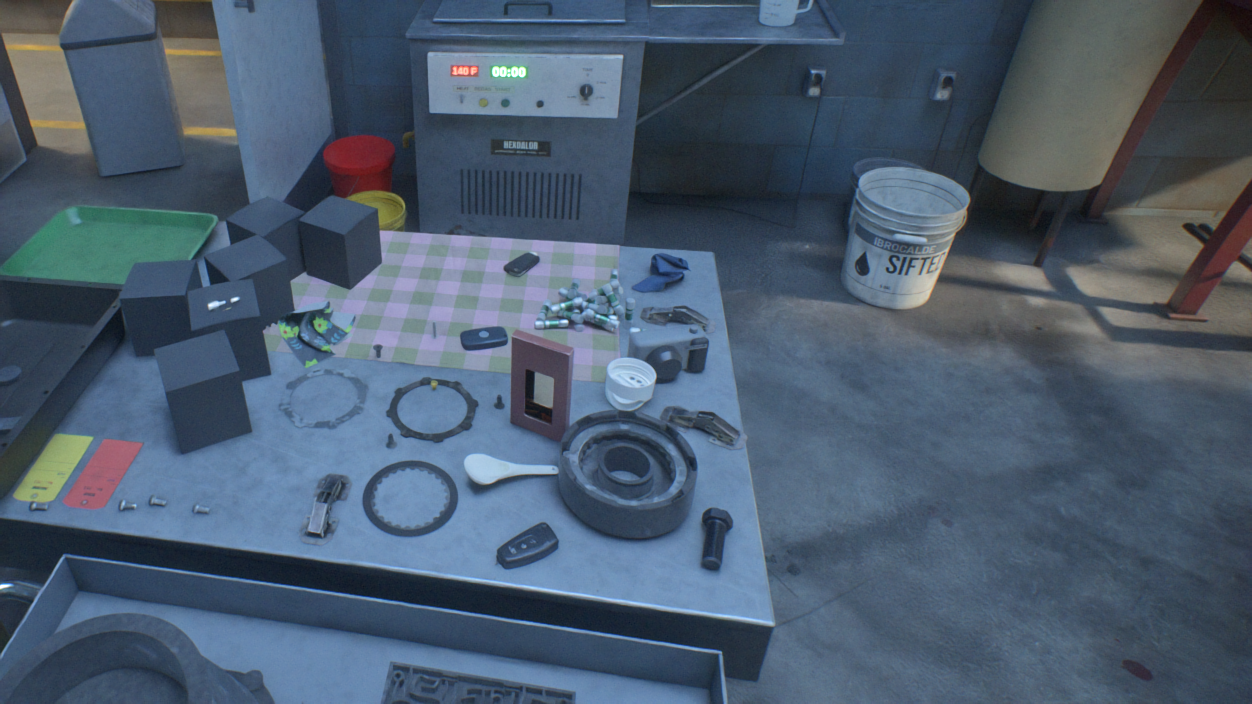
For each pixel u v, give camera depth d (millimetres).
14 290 1474
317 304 1455
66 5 5441
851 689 1804
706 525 1066
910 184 2856
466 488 1143
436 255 1605
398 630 1035
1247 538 2096
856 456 2318
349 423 1253
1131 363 2563
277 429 1252
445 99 2818
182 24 5352
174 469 1200
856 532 2120
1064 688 1804
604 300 1418
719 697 918
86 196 3751
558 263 1563
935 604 1953
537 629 979
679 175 3456
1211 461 2270
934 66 3044
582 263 1559
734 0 2828
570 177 2918
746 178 3408
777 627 1925
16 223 3588
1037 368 2560
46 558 1184
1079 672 1830
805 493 2225
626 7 2827
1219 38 2858
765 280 2986
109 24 3529
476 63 2730
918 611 1941
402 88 3483
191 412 1190
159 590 1090
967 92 3071
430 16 2870
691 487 1054
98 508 1151
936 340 2684
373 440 1223
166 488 1172
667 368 1269
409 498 1134
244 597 1062
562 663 1005
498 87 2759
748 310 2854
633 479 1142
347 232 1467
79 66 3592
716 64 3187
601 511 1051
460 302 1480
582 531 1078
